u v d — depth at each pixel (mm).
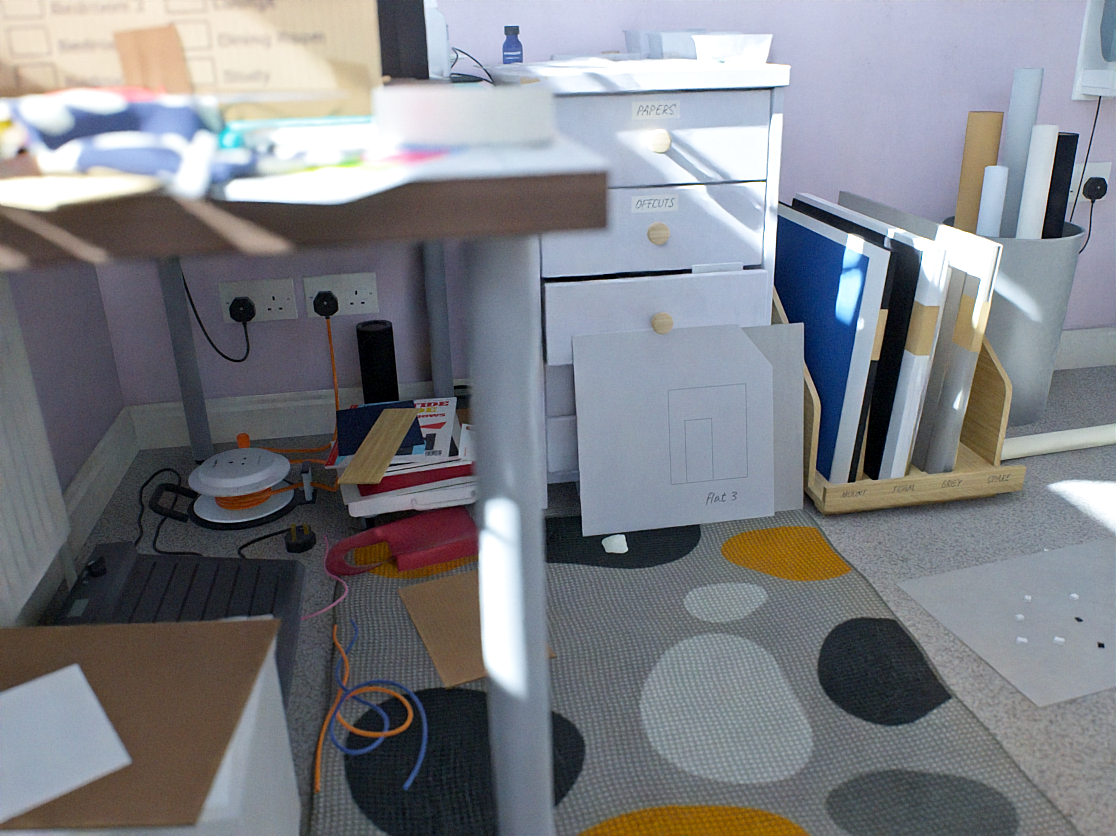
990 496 1671
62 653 876
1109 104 2050
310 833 987
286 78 723
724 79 1403
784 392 1573
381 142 592
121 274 1833
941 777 1043
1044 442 1805
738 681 1208
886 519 1607
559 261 1479
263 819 812
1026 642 1268
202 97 528
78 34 688
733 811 1008
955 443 1594
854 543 1535
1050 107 2029
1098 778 1044
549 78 1360
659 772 1065
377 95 543
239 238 451
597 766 1076
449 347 1881
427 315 1968
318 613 1371
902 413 1557
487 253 511
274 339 1932
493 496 569
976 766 1052
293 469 1849
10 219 431
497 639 610
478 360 538
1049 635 1287
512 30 1720
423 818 1009
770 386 1563
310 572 1493
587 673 1233
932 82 1964
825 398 1654
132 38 695
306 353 1955
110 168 432
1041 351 1893
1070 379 2205
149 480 1808
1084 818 992
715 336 1531
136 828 682
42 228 434
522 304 527
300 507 1700
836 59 1913
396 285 1934
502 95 522
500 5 1768
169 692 820
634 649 1277
